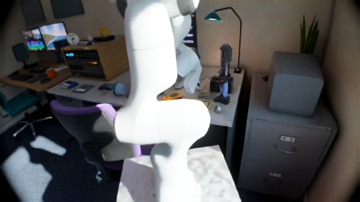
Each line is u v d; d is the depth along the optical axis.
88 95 1.273
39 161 1.657
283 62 0.926
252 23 1.265
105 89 1.315
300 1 1.071
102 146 0.863
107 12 1.687
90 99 1.237
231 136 0.964
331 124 0.815
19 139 1.985
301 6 1.083
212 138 1.163
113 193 1.336
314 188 1.010
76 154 1.734
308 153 0.918
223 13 1.307
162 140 0.425
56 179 1.461
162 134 0.411
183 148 0.444
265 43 1.300
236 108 1.051
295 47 1.229
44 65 2.212
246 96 1.584
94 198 1.299
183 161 0.498
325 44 1.134
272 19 1.198
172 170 0.483
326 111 0.909
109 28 1.777
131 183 0.665
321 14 1.055
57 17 1.954
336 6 0.951
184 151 0.460
